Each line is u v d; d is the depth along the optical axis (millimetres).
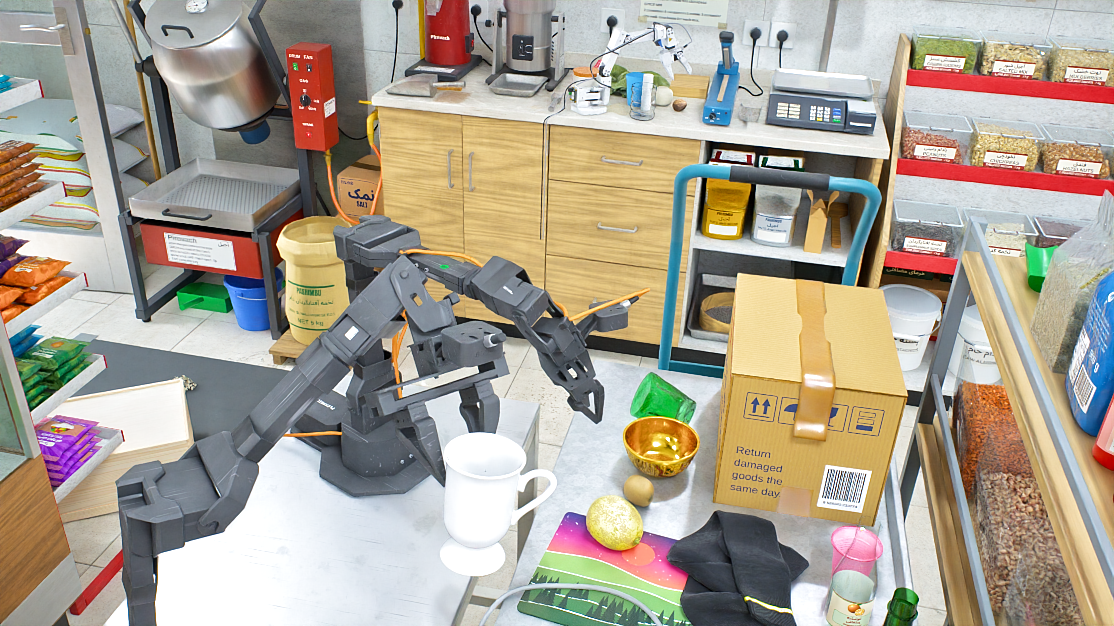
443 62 3271
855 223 3124
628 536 1355
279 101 3759
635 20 3309
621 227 3081
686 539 1407
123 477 913
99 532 2499
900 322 3051
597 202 3059
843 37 3182
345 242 1416
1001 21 3051
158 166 3804
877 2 3107
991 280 1332
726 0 3207
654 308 3194
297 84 3111
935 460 1585
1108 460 1014
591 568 1360
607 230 3097
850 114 2831
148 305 3454
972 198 2936
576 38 3385
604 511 1370
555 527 1438
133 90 3897
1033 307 1350
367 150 3773
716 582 1307
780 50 3216
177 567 1419
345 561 1442
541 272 3227
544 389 3169
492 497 906
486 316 3362
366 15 3521
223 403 3028
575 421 1681
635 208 3039
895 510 1433
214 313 3540
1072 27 3013
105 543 2465
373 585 1401
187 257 3297
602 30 3339
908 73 2987
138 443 2537
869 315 1552
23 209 1929
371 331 936
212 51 3001
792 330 1498
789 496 1465
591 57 3391
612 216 3070
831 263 3001
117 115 3826
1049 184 2861
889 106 3137
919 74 2981
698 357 3325
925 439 1637
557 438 2932
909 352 3102
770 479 1457
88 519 2541
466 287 1314
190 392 3076
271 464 1640
